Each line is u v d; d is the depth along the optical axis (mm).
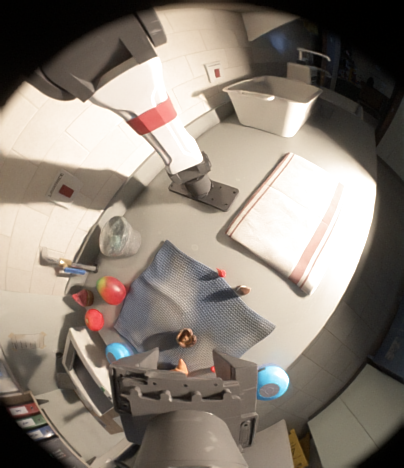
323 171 291
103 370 321
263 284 289
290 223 293
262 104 259
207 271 318
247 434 58
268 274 290
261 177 337
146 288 346
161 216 382
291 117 253
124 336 335
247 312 282
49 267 277
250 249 302
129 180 362
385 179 879
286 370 906
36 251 216
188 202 370
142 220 397
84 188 272
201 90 280
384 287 766
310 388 782
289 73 241
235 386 72
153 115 91
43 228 215
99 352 376
